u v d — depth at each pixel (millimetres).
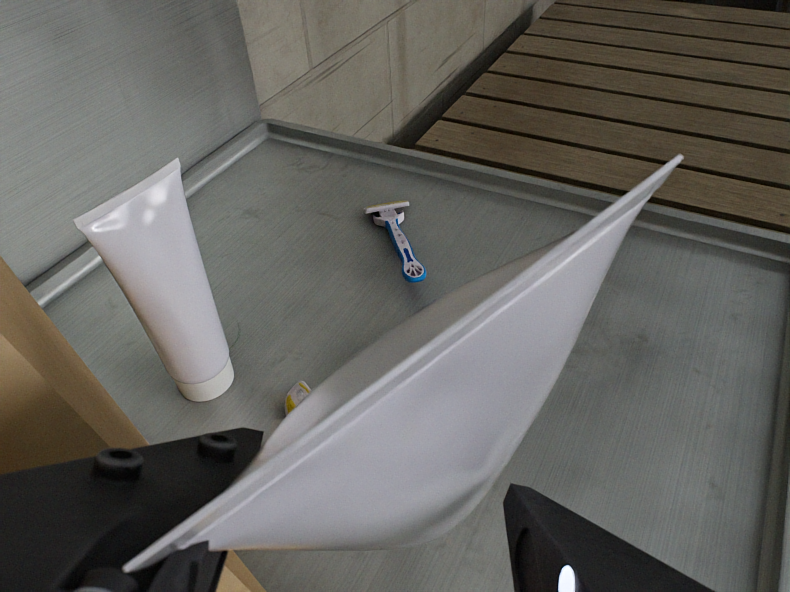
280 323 544
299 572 382
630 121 1100
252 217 666
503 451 113
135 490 78
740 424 442
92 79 575
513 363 86
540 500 113
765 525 387
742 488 406
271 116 840
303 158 752
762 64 1241
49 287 583
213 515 64
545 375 96
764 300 532
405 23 1093
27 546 61
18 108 522
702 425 444
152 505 75
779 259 569
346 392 78
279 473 69
